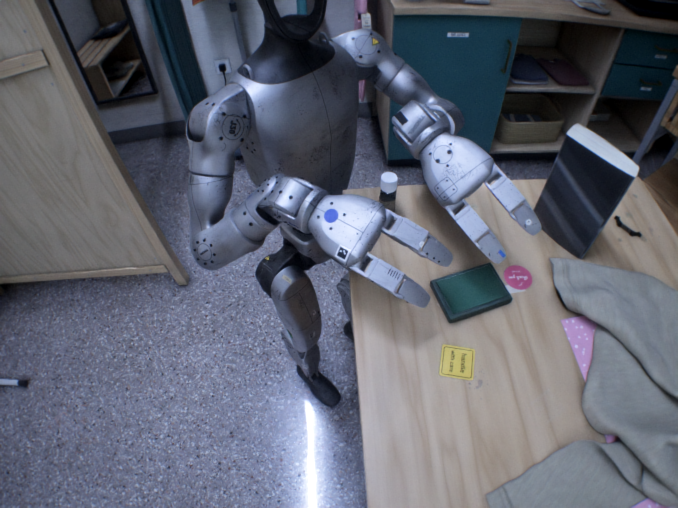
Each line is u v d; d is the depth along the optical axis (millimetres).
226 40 1932
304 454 1260
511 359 494
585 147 482
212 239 564
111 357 1482
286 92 547
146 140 2368
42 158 1079
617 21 1389
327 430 1308
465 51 1544
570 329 514
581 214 540
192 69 1905
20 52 802
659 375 431
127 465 1224
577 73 1804
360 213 463
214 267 584
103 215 1312
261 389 1403
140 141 2367
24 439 1253
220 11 1802
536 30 1948
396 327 530
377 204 467
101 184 1198
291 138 584
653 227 619
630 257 583
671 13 1433
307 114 576
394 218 480
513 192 464
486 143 1945
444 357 501
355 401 1368
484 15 1402
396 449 435
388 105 1793
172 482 1197
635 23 1389
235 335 1538
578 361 485
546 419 444
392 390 478
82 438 1274
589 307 497
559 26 1922
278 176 537
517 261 587
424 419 455
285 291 836
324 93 581
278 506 1157
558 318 526
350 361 1460
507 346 506
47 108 946
